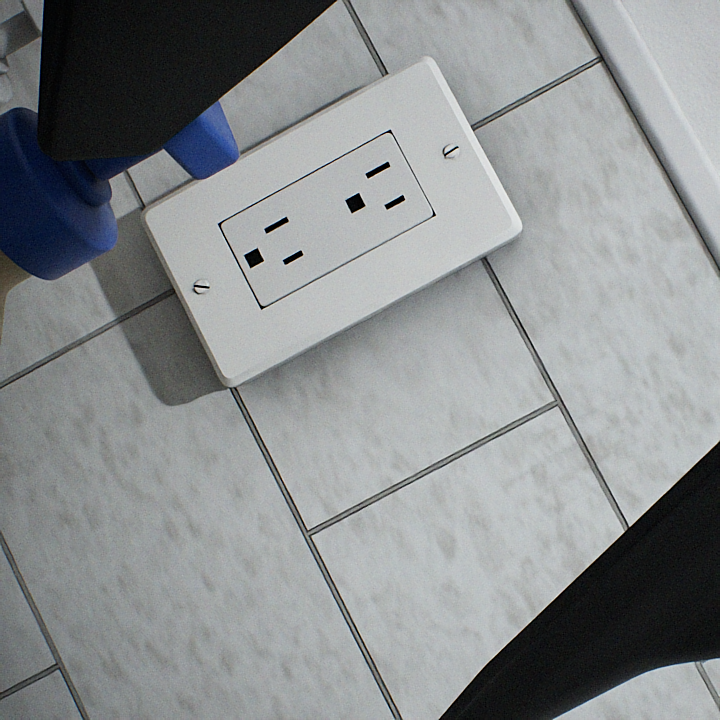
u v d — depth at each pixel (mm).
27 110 206
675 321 350
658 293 351
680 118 351
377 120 343
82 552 363
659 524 57
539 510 351
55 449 366
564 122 357
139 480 363
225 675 357
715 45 362
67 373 367
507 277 356
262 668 356
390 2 364
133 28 100
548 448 352
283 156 345
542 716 69
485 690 72
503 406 354
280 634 356
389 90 343
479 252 340
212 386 362
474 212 339
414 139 342
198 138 201
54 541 364
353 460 357
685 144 350
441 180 340
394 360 358
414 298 358
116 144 110
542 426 352
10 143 194
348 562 355
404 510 354
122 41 101
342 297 341
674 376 349
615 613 61
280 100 366
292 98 366
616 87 356
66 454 365
